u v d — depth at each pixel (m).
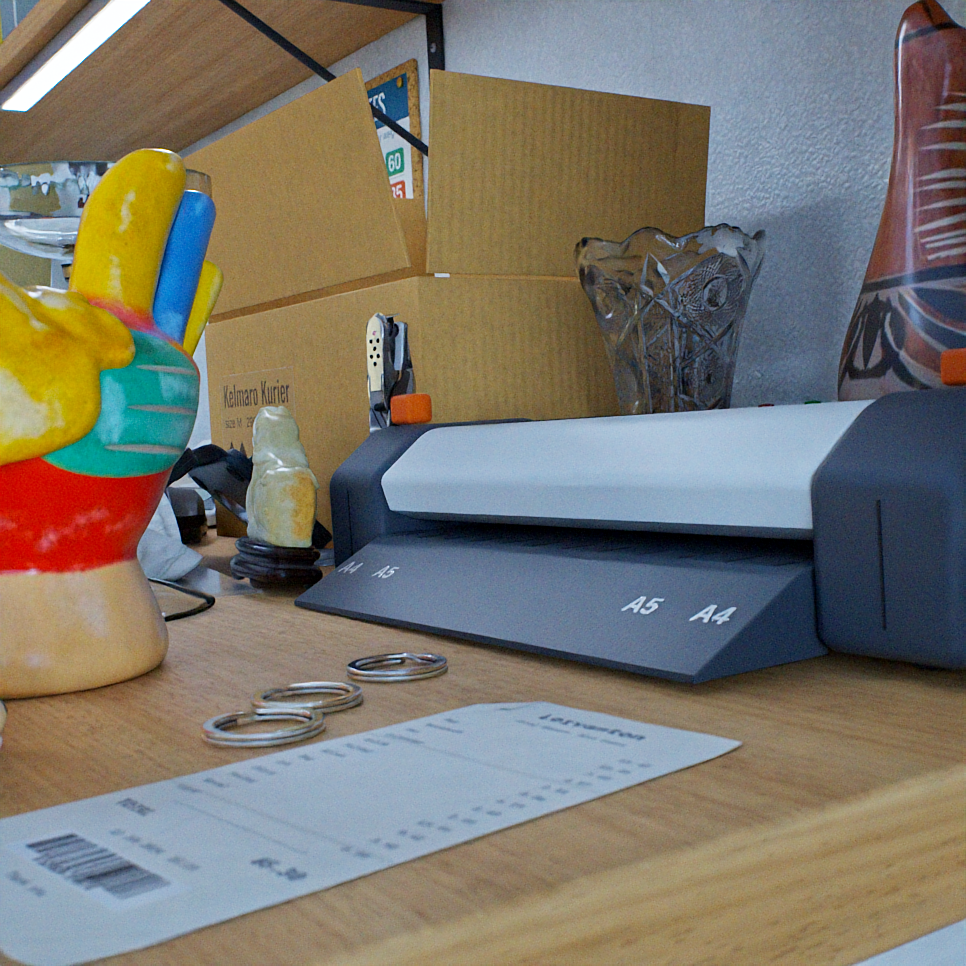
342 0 1.122
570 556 0.433
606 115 0.729
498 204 0.696
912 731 0.284
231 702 0.351
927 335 0.516
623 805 0.241
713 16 0.879
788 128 0.831
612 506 0.425
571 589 0.410
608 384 0.754
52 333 0.363
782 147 0.836
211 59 1.292
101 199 0.423
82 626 0.374
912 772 0.253
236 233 0.823
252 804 0.253
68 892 0.209
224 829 0.238
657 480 0.402
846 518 0.336
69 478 0.367
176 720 0.333
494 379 0.708
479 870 0.210
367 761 0.280
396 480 0.542
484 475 0.487
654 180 0.756
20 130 1.545
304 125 0.714
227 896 0.203
